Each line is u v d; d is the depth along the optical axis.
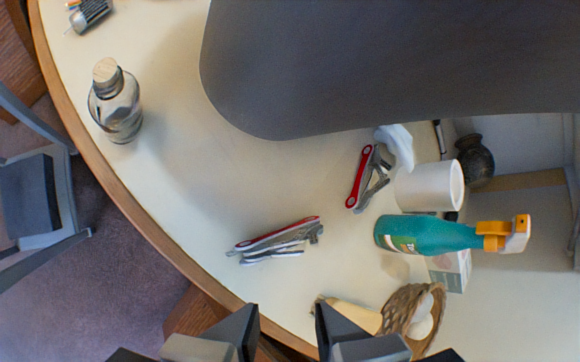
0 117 0.320
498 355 0.210
